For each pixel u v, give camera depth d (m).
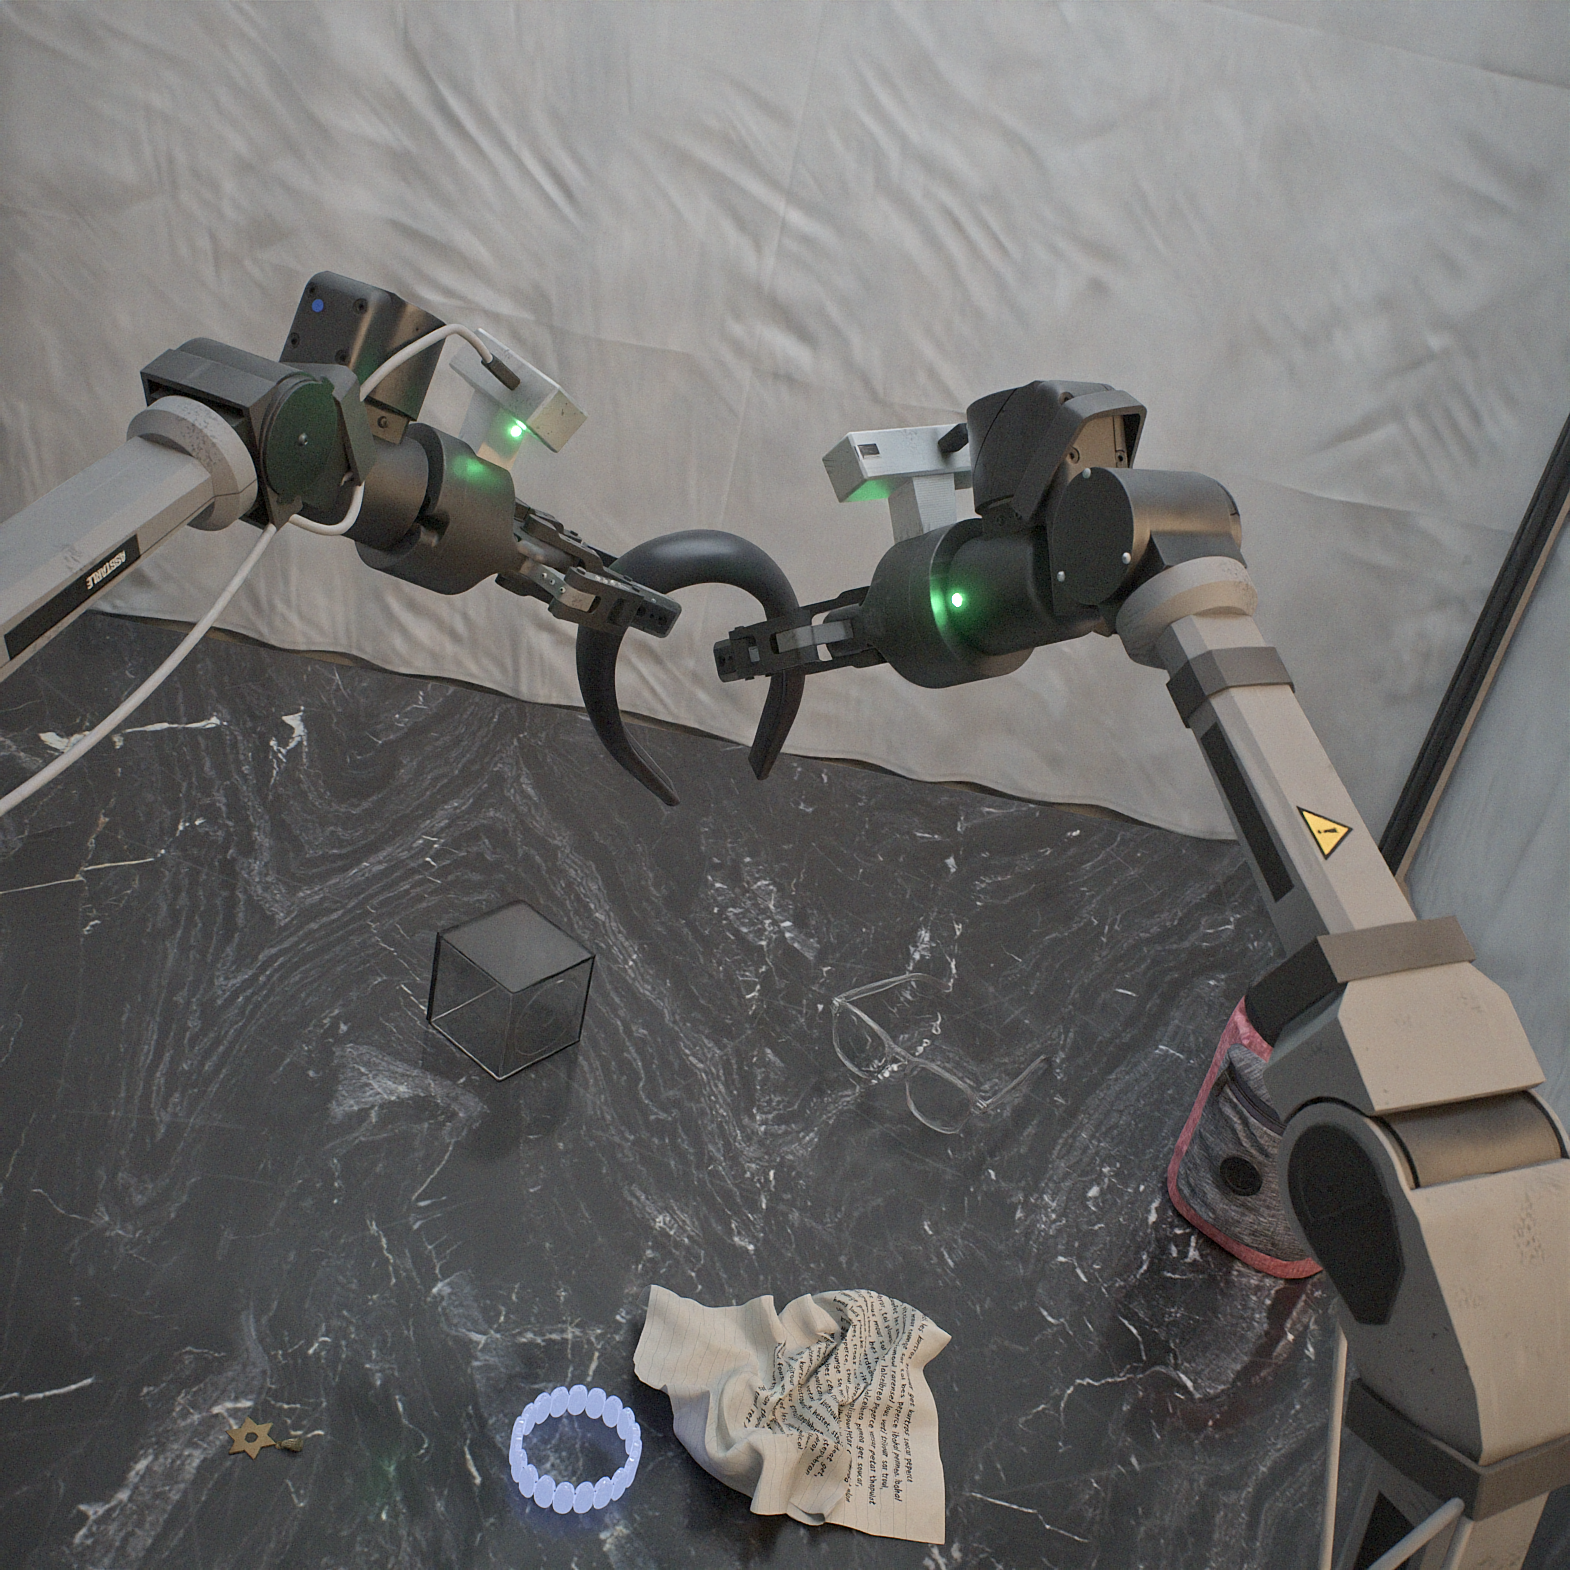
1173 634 0.667
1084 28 1.332
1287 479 1.498
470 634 1.607
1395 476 1.494
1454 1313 0.543
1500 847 1.502
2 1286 0.936
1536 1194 0.565
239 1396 0.908
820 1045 1.266
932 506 0.820
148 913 1.235
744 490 1.528
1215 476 1.512
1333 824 0.623
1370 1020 0.574
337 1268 0.995
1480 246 1.396
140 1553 0.822
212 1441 0.882
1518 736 1.489
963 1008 1.344
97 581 0.649
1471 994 0.598
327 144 1.390
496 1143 1.109
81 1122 1.050
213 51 1.366
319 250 1.432
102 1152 1.033
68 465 1.533
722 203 1.410
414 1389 0.934
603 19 1.338
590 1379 0.965
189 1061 1.115
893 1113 1.217
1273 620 1.555
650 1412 0.954
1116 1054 1.334
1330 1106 0.575
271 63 1.372
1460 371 1.450
